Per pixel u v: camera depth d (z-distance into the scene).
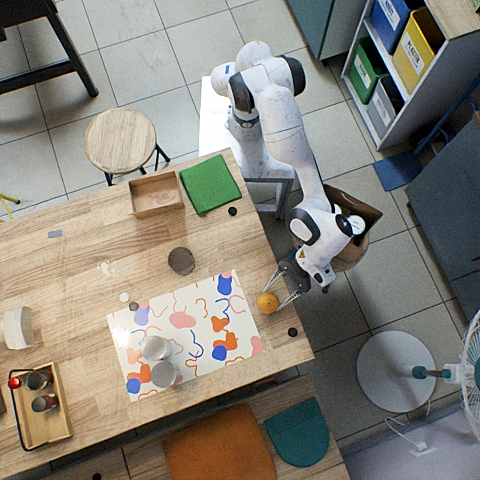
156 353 1.339
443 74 1.834
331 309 2.229
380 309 2.230
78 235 1.544
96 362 1.438
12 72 2.567
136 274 1.510
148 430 2.085
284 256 2.297
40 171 2.412
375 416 2.103
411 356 2.140
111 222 1.557
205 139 1.846
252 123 1.734
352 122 2.492
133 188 1.586
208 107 1.883
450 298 2.244
